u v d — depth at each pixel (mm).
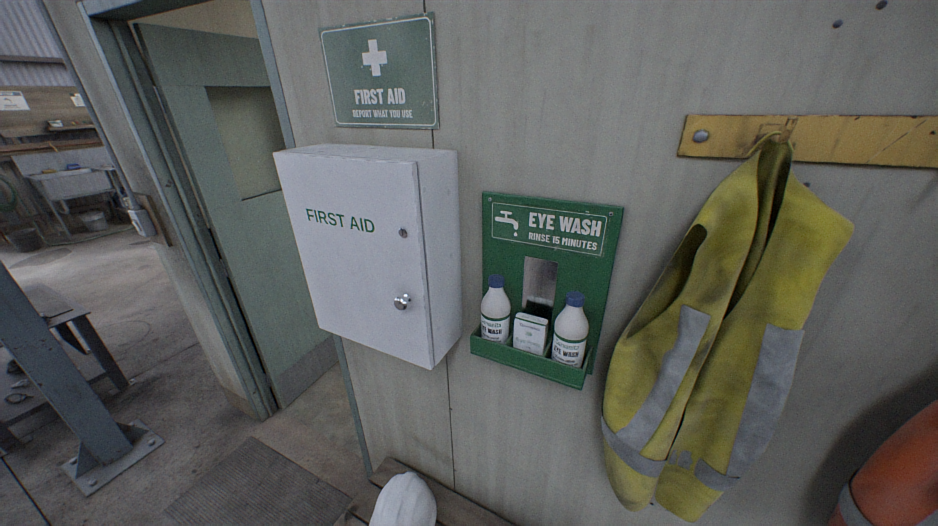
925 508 499
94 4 1103
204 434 1991
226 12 1692
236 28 1743
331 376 2383
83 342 2783
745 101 478
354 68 746
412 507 1106
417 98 706
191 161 1448
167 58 1318
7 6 4435
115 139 1424
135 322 3020
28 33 4616
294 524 1558
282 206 1874
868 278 494
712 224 469
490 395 984
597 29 523
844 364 551
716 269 509
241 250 1709
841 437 598
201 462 1838
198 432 2004
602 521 981
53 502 1669
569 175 630
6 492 1717
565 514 1048
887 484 511
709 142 511
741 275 532
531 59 581
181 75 1367
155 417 2106
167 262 1709
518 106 623
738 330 548
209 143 1498
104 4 1078
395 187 629
